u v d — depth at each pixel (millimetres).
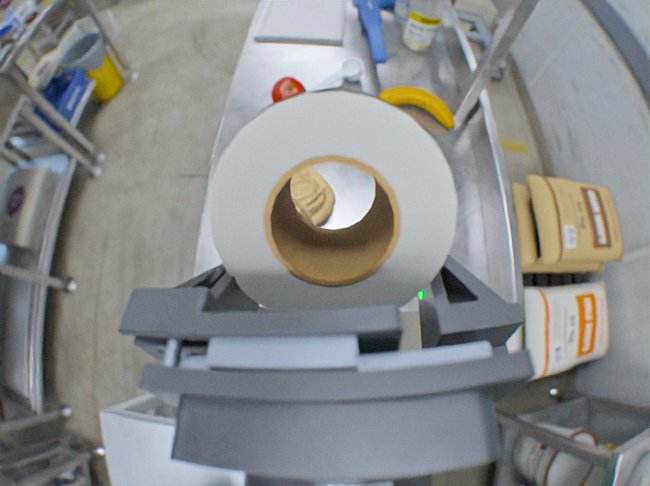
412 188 94
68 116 1176
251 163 92
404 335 1248
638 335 756
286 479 56
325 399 62
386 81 556
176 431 62
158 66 1629
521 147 1532
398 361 73
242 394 64
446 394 61
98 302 1231
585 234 809
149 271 1283
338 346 72
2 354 895
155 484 376
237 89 540
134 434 401
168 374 69
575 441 564
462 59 522
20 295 985
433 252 102
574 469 618
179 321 80
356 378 64
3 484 403
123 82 1584
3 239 1005
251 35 588
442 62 582
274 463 56
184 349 87
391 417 60
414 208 96
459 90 554
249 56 567
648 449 345
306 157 91
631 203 846
